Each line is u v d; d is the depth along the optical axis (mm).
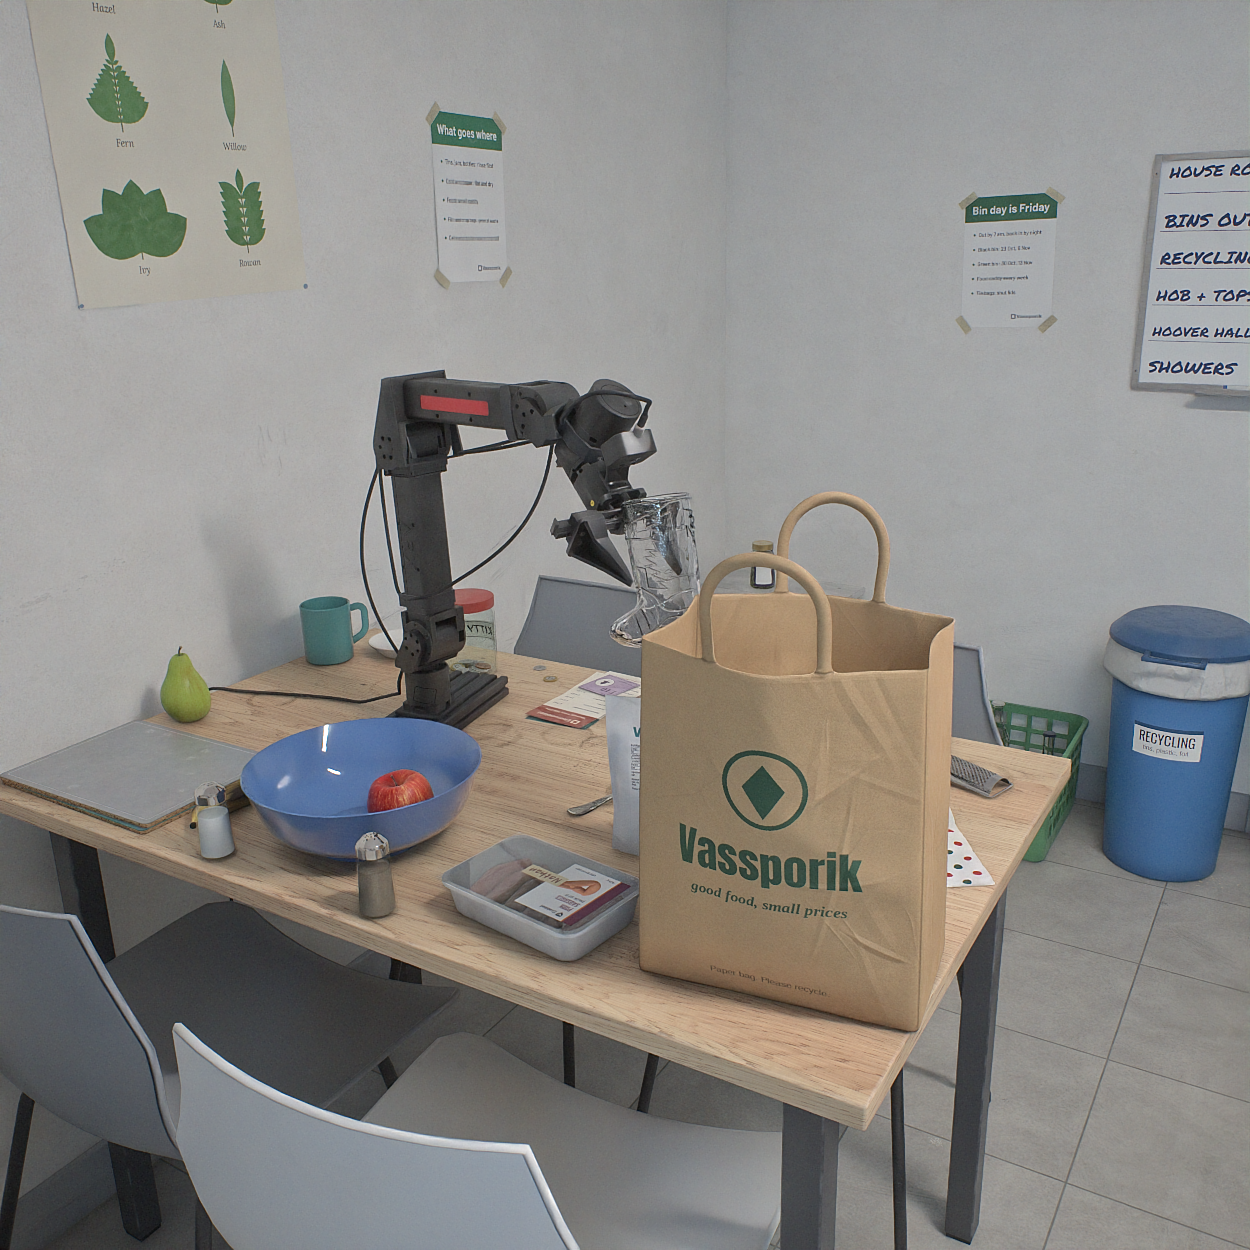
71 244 1589
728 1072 1000
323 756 1465
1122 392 2764
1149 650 2518
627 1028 1047
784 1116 1053
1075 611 2955
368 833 1205
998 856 1306
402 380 1502
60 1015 1172
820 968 1019
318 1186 901
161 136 1682
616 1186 1246
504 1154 812
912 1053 2129
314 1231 936
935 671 1004
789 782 957
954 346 2934
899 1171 1600
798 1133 1050
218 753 1593
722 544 3405
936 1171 1860
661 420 3008
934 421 3010
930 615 1058
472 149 2249
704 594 930
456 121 2200
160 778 1522
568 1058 1881
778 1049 1005
